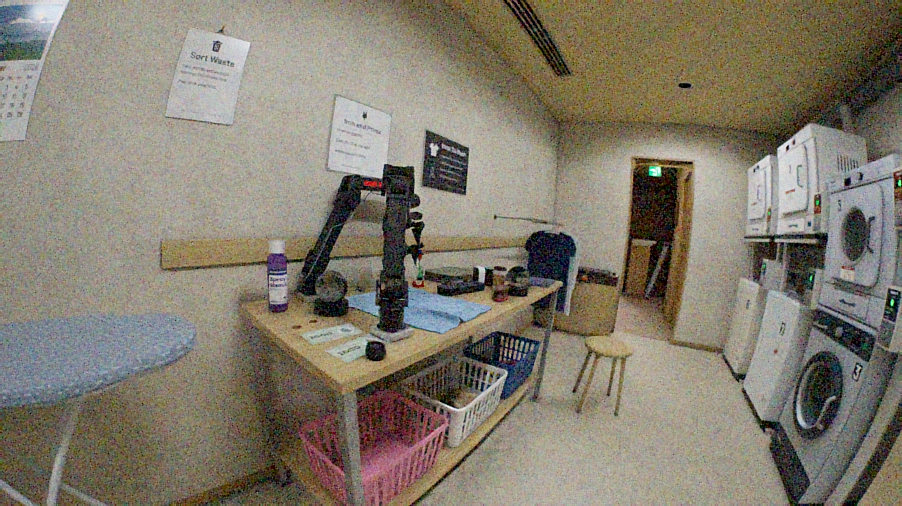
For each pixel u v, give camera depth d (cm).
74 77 29.3
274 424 96.8
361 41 105.0
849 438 32.9
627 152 288.3
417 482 87.2
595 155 310.3
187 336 43.1
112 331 35.3
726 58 119.7
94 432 40.2
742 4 70.2
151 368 33.2
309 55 88.9
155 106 52.9
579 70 200.8
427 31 134.5
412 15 123.7
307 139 96.9
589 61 183.9
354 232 121.3
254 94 77.1
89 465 35.2
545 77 224.1
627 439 131.2
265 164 86.1
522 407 169.7
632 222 544.7
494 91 198.3
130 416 52.0
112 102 41.8
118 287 52.1
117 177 48.5
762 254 205.7
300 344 62.1
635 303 457.3
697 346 251.0
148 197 57.3
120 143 47.2
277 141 87.8
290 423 102.8
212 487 72.1
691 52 131.4
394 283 72.4
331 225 98.9
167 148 59.2
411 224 125.0
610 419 151.9
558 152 335.9
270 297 79.4
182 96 58.4
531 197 278.0
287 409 101.7
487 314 98.3
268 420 88.5
